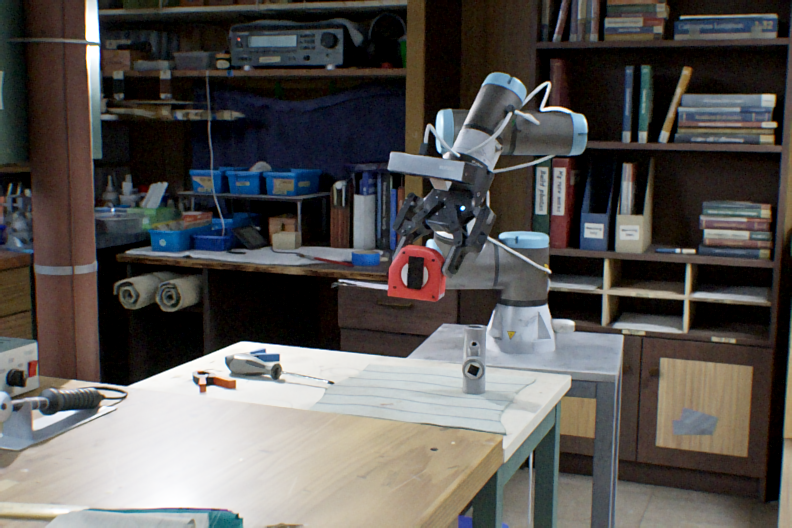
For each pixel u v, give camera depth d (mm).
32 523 954
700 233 3418
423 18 3283
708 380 3163
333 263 3105
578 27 3220
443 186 1344
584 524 2991
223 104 3896
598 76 3473
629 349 3243
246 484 1061
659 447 3250
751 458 3148
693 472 3269
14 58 1500
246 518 971
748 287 3346
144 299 3163
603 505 1686
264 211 3884
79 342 1547
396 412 1394
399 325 2920
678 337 3201
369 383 1545
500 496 1291
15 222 2975
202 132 3962
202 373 1563
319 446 1186
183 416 1299
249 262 3107
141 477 1078
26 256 2806
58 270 1520
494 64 3623
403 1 3300
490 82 1401
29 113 1507
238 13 3637
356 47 3548
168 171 4157
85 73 1511
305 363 1670
